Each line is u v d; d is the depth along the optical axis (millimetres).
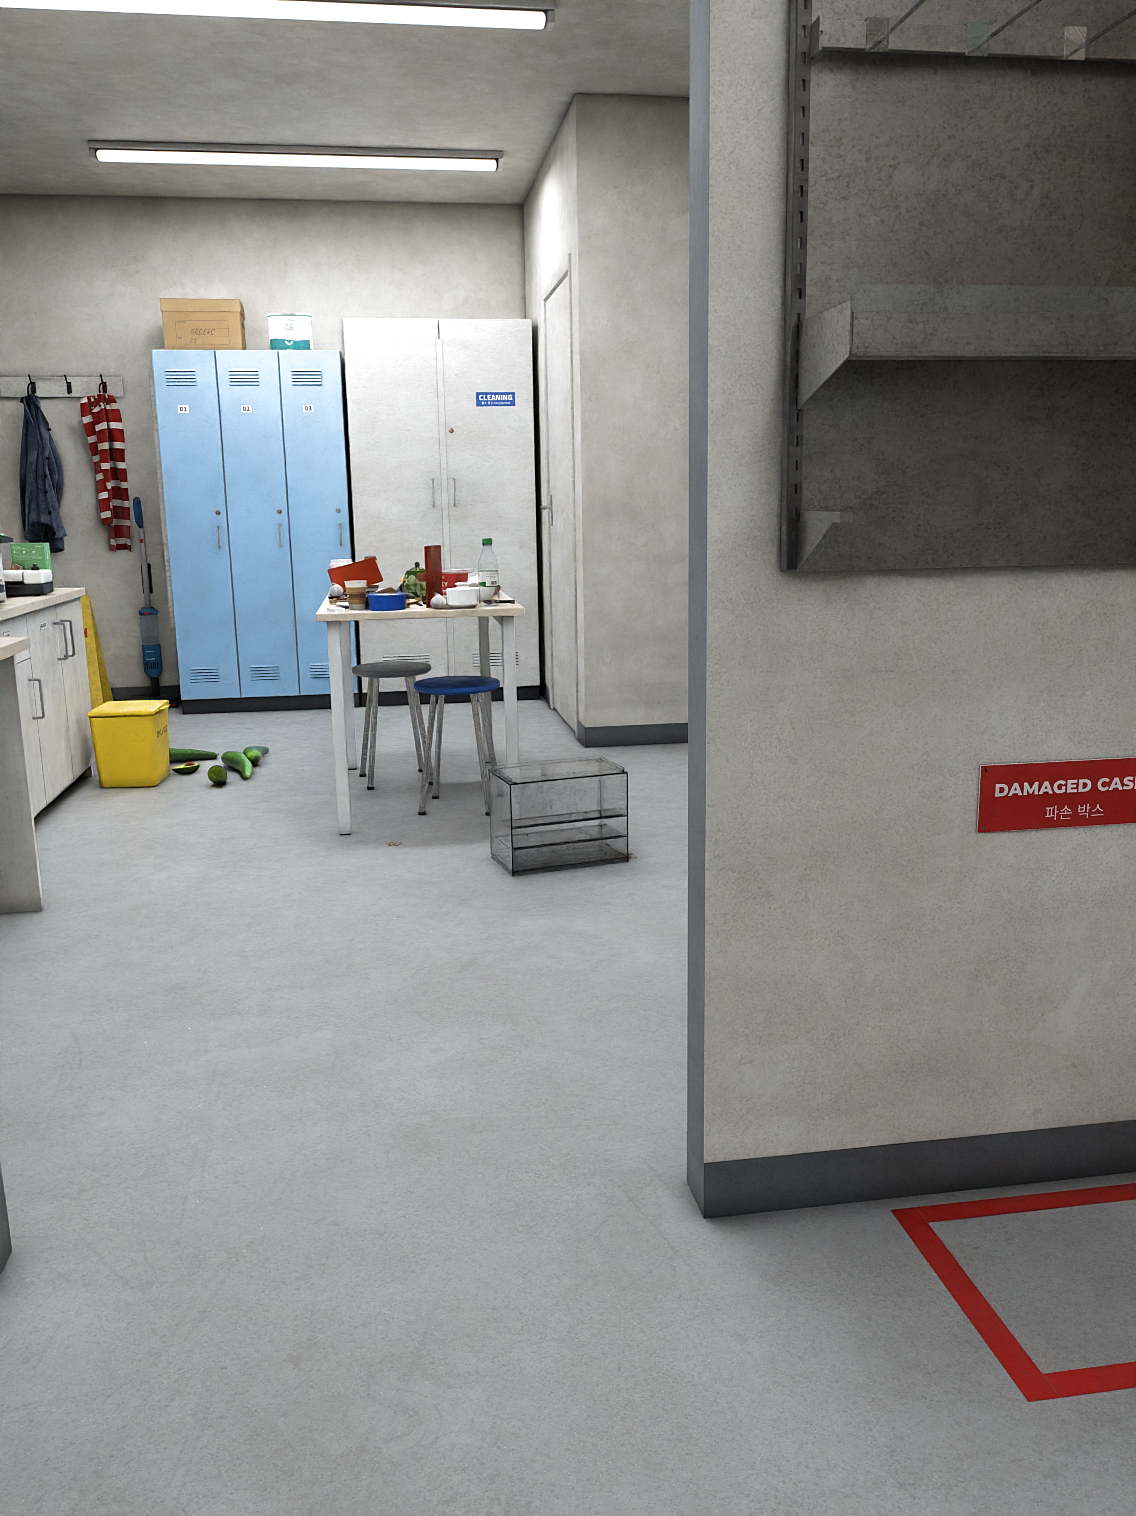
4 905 3206
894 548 1613
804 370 1513
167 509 6004
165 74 4427
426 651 6344
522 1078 2242
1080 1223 1768
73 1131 2079
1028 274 1566
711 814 1670
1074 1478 1311
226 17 3921
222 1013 2553
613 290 4877
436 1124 2081
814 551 1596
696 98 1541
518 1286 1648
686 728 5293
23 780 3149
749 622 1624
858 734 1680
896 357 1378
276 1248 1741
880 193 1517
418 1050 2364
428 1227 1785
